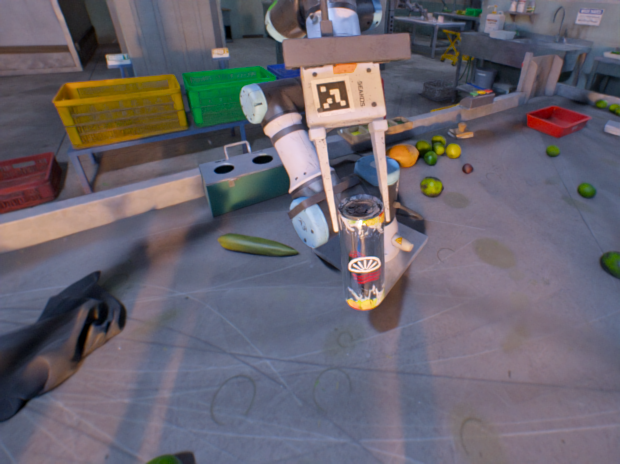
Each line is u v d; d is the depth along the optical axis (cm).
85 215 68.6
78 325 46.9
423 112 350.2
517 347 50.8
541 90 185.7
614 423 42.6
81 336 48.6
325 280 60.9
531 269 65.7
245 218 76.0
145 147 245.9
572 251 71.0
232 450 38.1
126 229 70.5
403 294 58.8
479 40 338.3
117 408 41.4
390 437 39.8
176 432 39.4
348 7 34.9
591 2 290.5
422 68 557.1
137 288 57.1
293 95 58.9
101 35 626.7
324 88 34.2
